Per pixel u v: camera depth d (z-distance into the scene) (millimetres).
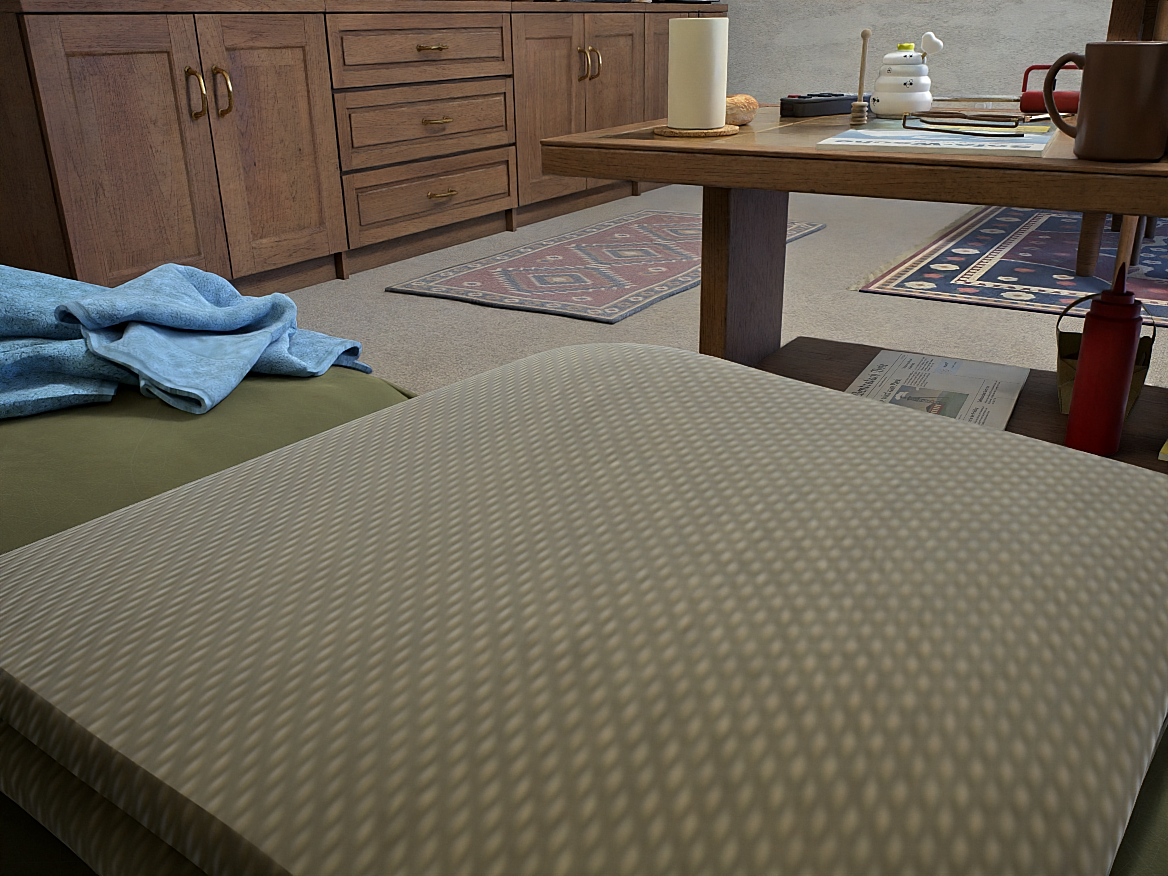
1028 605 292
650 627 271
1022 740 240
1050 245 3087
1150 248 3021
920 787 223
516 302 2554
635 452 387
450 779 224
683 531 324
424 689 252
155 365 645
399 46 2849
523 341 2274
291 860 208
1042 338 2222
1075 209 902
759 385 467
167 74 2275
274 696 253
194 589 307
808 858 206
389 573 308
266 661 268
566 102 3577
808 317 2414
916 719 242
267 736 240
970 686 255
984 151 966
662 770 225
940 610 285
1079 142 920
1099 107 893
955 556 314
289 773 228
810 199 4005
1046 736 242
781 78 4682
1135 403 1215
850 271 2847
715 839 209
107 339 669
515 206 3437
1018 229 3328
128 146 2221
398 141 2918
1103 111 891
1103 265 2828
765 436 404
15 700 262
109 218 2219
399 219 2988
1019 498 360
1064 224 3393
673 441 397
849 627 274
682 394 449
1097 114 896
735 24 4715
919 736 237
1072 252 2990
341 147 2736
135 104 2217
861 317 2405
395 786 223
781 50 4641
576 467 377
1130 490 374
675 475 366
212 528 353
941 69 4309
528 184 3476
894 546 318
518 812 216
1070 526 341
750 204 1342
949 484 367
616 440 399
